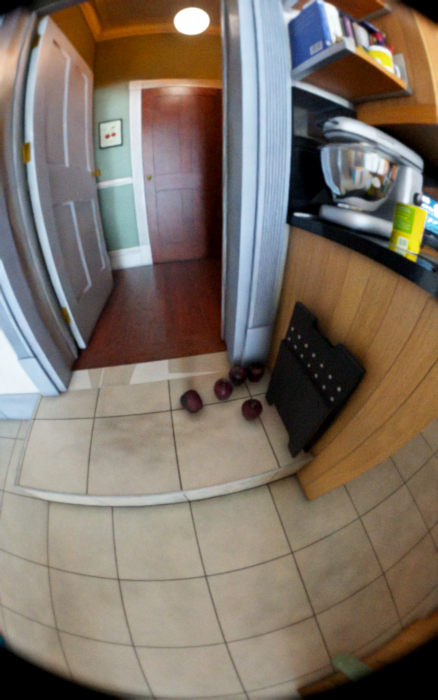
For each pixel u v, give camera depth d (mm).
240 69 283
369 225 385
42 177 568
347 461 446
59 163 684
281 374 674
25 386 775
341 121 270
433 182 511
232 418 770
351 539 451
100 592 287
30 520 451
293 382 598
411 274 245
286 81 295
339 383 419
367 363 394
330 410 439
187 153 1587
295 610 248
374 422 367
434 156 358
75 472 545
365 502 570
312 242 526
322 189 536
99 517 566
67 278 912
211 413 790
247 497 684
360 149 279
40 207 610
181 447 671
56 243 784
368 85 202
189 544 522
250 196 540
